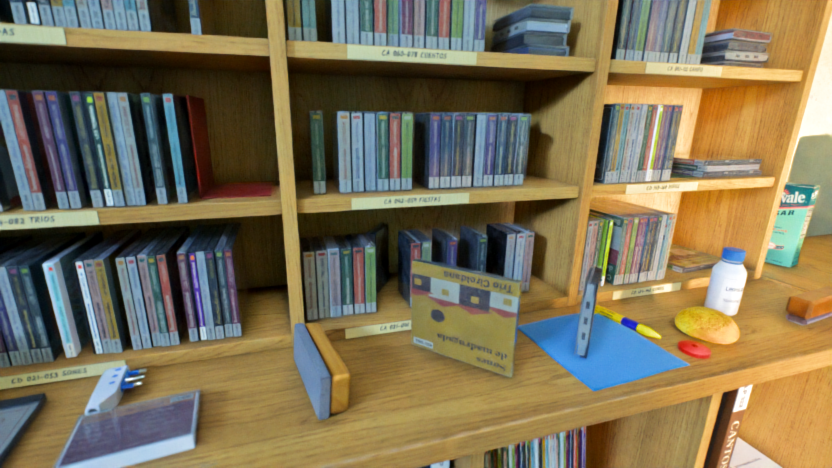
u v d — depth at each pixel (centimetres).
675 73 61.6
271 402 44.1
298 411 42.7
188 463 36.2
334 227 70.8
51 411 42.5
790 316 62.5
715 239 85.7
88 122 42.7
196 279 50.3
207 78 59.2
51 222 43.4
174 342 51.4
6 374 45.6
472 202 57.6
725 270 63.2
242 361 51.5
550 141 68.2
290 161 48.2
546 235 71.2
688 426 57.3
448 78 68.4
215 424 40.8
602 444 74.0
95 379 47.7
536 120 71.5
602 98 58.3
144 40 41.6
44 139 42.0
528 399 44.8
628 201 88.4
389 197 53.7
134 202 46.1
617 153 63.7
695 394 49.0
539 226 72.9
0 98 40.1
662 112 64.1
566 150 64.6
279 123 46.7
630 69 59.3
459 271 48.5
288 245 50.8
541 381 47.9
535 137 72.2
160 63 52.0
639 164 65.4
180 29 56.7
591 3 57.3
